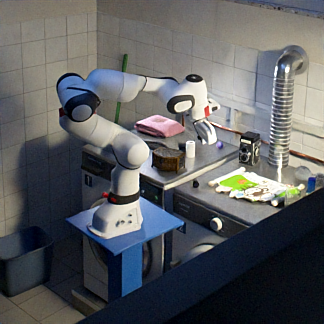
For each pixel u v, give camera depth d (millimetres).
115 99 2239
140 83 2372
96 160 3086
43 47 3635
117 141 2375
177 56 3512
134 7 3677
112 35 3834
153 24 3600
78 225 2451
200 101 2429
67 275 3667
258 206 2642
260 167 3022
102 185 3097
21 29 3496
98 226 2399
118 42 3810
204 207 2663
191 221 2734
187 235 2766
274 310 470
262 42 3129
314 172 3056
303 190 2809
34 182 3772
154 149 3137
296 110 3060
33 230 3695
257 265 440
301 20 2961
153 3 3571
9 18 3431
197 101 2423
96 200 3098
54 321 3275
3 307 3361
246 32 3182
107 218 2388
